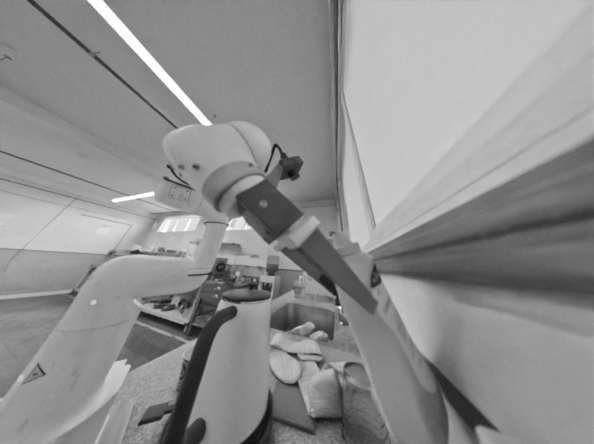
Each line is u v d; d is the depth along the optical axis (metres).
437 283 0.128
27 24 0.950
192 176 0.125
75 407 0.159
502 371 0.081
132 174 2.673
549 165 0.051
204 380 0.202
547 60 0.066
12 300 2.651
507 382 0.079
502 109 0.084
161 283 0.236
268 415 0.226
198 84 1.210
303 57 1.008
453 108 0.126
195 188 0.134
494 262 0.065
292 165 0.176
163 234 4.494
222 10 0.842
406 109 0.198
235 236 3.440
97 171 2.659
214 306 2.720
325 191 2.770
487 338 0.088
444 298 0.121
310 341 0.444
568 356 0.057
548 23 0.070
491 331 0.085
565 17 0.065
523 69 0.080
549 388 0.063
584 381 0.053
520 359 0.072
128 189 3.321
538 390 0.066
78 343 0.167
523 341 0.070
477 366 0.096
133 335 1.815
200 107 1.393
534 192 0.052
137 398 0.254
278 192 0.124
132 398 0.244
